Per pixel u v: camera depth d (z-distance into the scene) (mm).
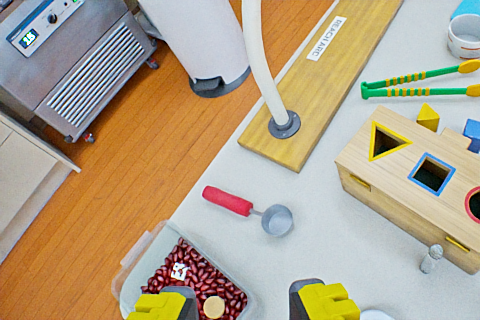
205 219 531
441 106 526
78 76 1549
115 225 1468
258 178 545
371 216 467
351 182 441
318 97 575
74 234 1501
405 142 412
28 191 1490
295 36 1792
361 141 426
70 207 1593
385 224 456
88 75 1588
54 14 1313
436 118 474
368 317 380
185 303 114
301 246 471
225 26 1498
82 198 1602
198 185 567
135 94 1894
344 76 584
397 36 625
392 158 404
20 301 1381
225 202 513
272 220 500
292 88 600
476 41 569
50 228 1558
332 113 555
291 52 1737
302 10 1892
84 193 1615
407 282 409
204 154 1544
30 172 1471
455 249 362
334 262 448
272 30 1865
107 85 1696
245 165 564
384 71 590
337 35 640
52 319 1296
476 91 505
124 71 1749
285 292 443
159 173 1555
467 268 380
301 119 561
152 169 1578
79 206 1581
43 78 1410
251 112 619
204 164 1515
